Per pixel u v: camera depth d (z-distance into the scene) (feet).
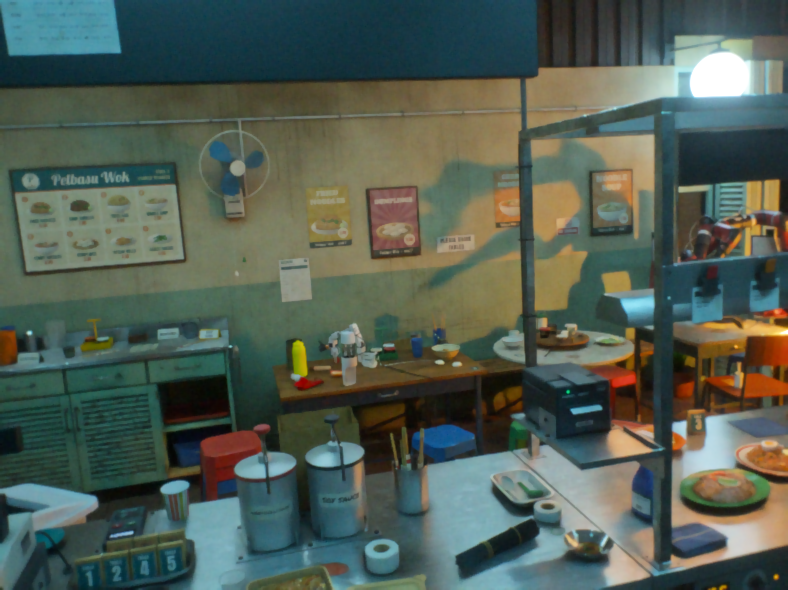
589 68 16.018
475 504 5.923
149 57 4.479
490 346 16.380
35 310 13.631
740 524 5.317
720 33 17.035
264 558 5.249
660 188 4.399
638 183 16.799
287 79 4.728
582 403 5.007
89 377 12.528
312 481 5.464
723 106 4.413
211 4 4.531
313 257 14.946
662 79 16.561
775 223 13.610
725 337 13.211
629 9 16.210
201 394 14.696
